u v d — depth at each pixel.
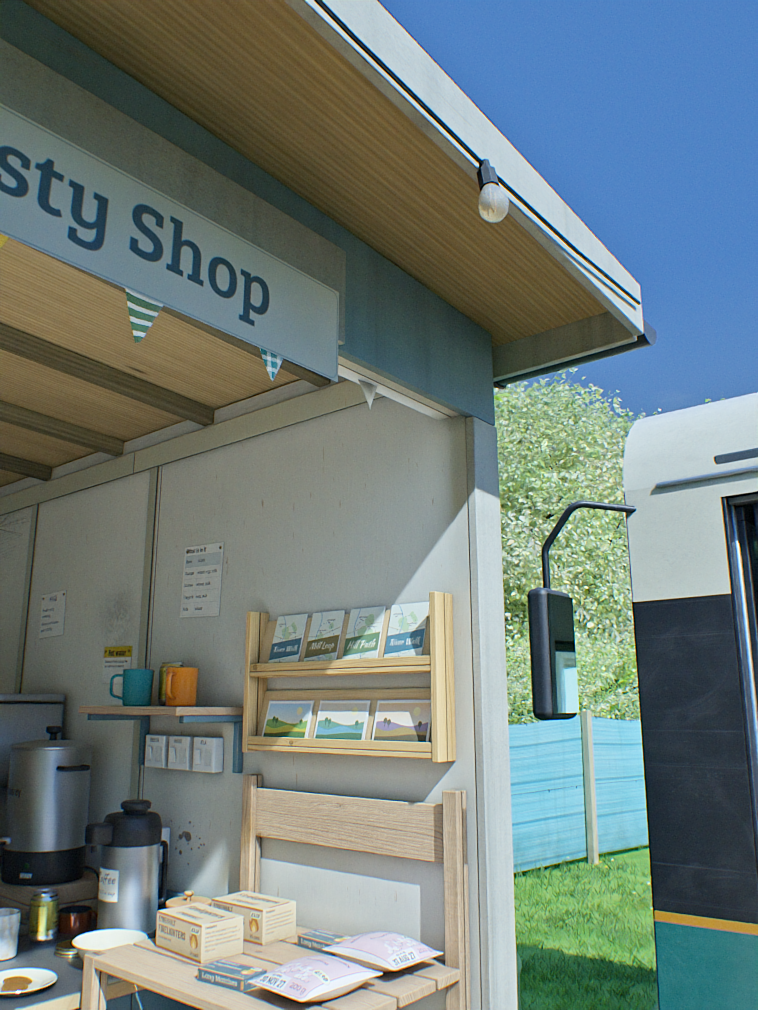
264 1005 1.281
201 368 2.072
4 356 2.024
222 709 1.946
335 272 1.408
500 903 1.518
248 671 1.933
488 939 1.473
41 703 2.445
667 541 2.198
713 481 2.147
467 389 1.725
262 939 1.609
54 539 2.781
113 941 1.767
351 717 1.747
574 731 9.255
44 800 2.077
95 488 2.667
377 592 1.805
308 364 1.312
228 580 2.141
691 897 1.981
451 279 1.637
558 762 8.957
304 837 1.775
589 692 10.821
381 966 1.397
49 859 2.049
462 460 1.724
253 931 1.627
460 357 1.724
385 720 1.685
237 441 2.218
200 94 1.165
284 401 2.116
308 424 2.056
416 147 1.265
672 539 2.190
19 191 0.948
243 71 1.121
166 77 1.134
